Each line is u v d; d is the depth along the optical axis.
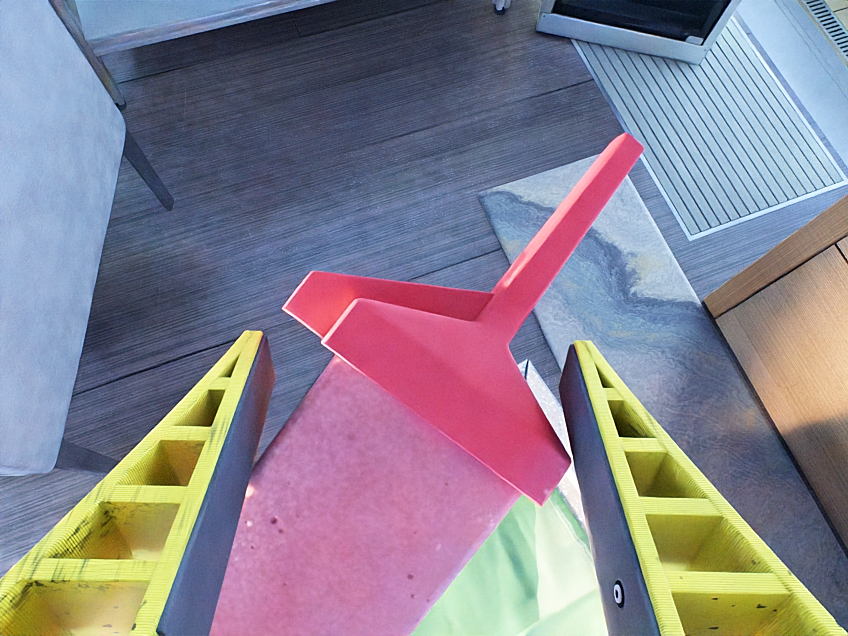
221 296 1.384
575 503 0.386
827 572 1.265
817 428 1.248
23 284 0.845
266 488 0.126
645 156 1.598
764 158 1.623
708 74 1.709
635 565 0.094
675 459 0.111
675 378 1.387
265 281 1.404
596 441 0.116
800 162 1.627
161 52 1.602
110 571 0.089
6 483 1.218
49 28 0.899
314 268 1.424
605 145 1.601
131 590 0.090
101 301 1.360
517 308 0.137
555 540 0.377
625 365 1.389
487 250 1.472
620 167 0.141
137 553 0.111
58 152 0.923
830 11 1.825
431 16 1.709
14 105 0.817
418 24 1.696
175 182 1.475
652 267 1.480
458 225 1.489
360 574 0.129
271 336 1.360
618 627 0.100
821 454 1.262
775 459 1.339
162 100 1.552
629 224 1.517
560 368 1.382
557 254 0.138
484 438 0.127
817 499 1.322
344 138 1.552
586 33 1.678
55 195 0.918
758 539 0.098
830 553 1.279
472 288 1.435
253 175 1.496
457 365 0.127
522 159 1.568
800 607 0.090
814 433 1.261
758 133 1.650
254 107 1.564
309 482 0.127
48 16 0.898
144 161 1.277
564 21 1.655
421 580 0.130
